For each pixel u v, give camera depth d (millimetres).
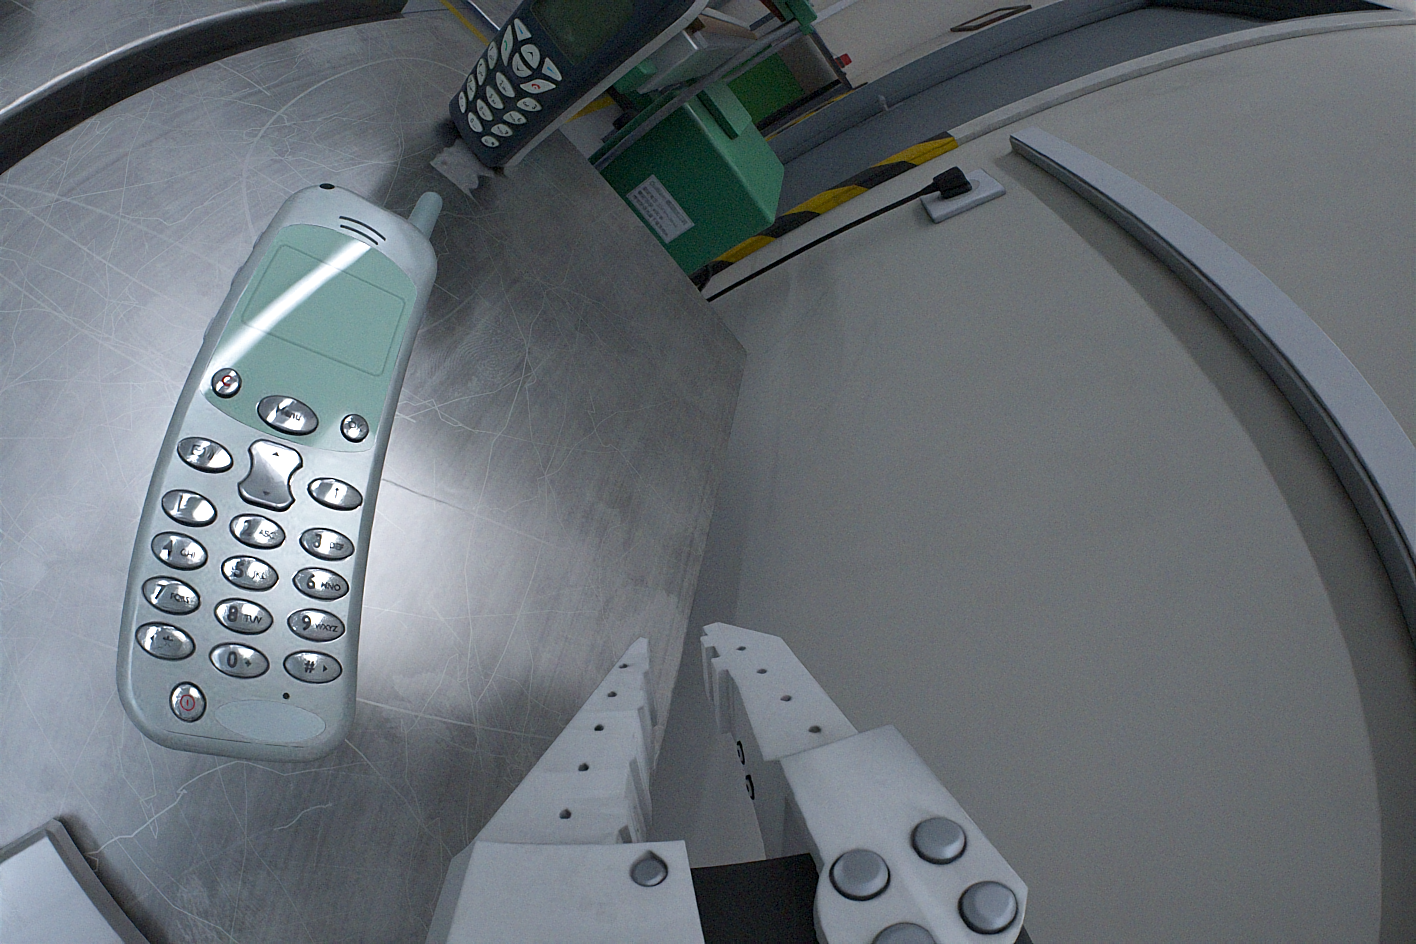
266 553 67
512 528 138
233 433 66
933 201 441
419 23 147
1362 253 94
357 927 65
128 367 60
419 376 126
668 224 413
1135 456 178
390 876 77
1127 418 190
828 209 637
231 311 67
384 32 130
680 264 443
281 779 68
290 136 97
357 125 118
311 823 69
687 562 198
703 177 374
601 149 366
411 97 139
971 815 142
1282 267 144
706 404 246
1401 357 70
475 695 113
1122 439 187
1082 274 261
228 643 56
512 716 119
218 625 56
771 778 62
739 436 408
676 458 213
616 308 209
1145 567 150
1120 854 97
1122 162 290
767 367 452
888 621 221
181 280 71
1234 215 182
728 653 99
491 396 145
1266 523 116
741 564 312
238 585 60
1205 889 67
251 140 86
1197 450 155
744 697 84
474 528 128
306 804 70
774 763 59
